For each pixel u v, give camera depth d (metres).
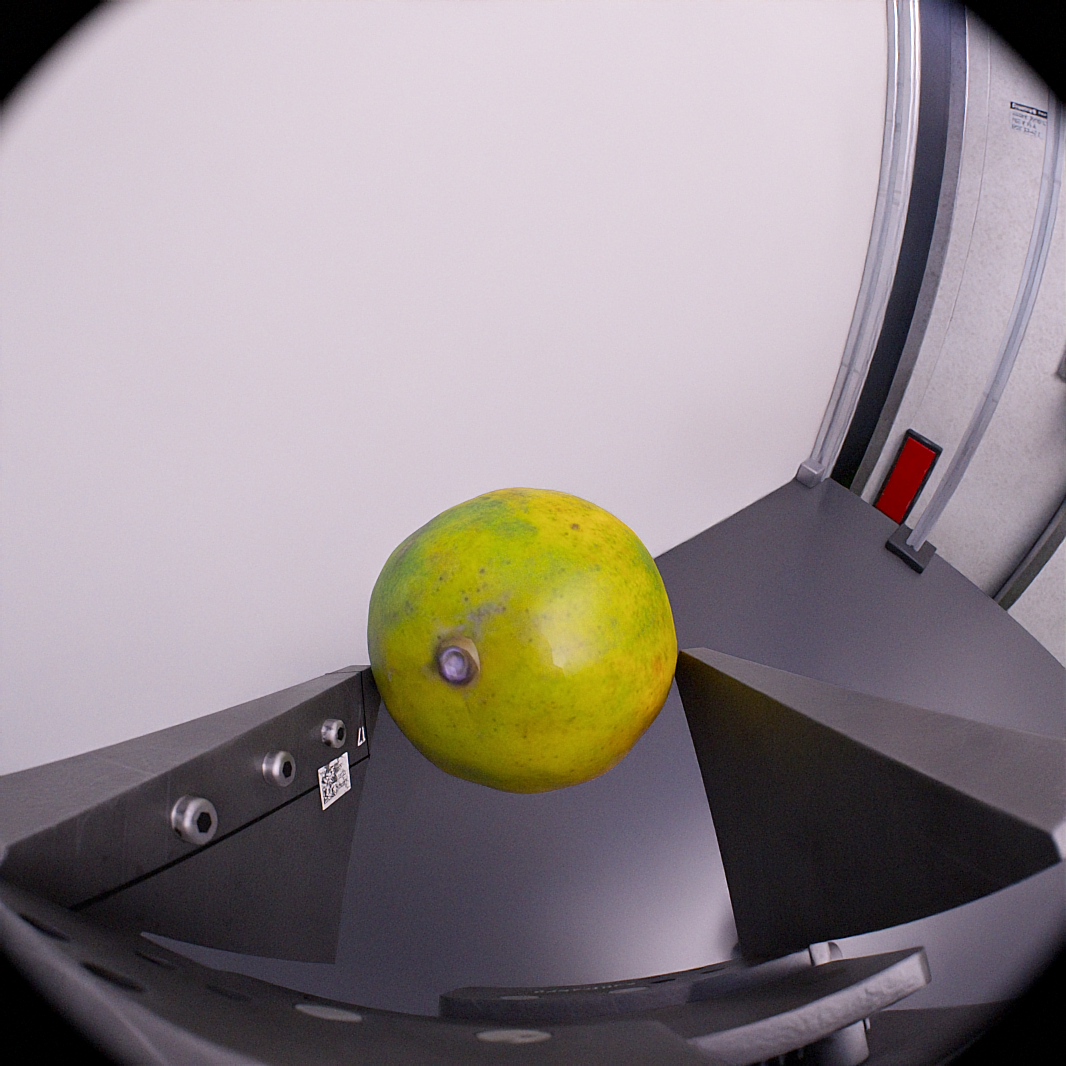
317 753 0.072
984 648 0.310
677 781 0.276
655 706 0.088
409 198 0.154
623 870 0.232
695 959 0.180
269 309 0.153
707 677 0.086
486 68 0.127
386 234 0.160
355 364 0.189
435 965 0.186
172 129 0.085
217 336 0.146
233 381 0.161
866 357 0.408
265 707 0.065
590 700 0.077
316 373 0.181
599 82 0.150
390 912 0.211
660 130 0.180
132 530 0.165
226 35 0.070
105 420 0.133
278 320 0.158
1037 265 0.176
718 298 0.280
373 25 0.095
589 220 0.200
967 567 0.716
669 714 0.318
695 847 0.238
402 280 0.176
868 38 0.164
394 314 0.184
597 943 0.196
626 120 0.169
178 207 0.106
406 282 0.178
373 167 0.138
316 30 0.086
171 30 0.056
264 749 0.056
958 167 0.398
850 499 0.506
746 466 0.444
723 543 0.457
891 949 0.147
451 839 0.253
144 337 0.127
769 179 0.232
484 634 0.080
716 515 0.470
